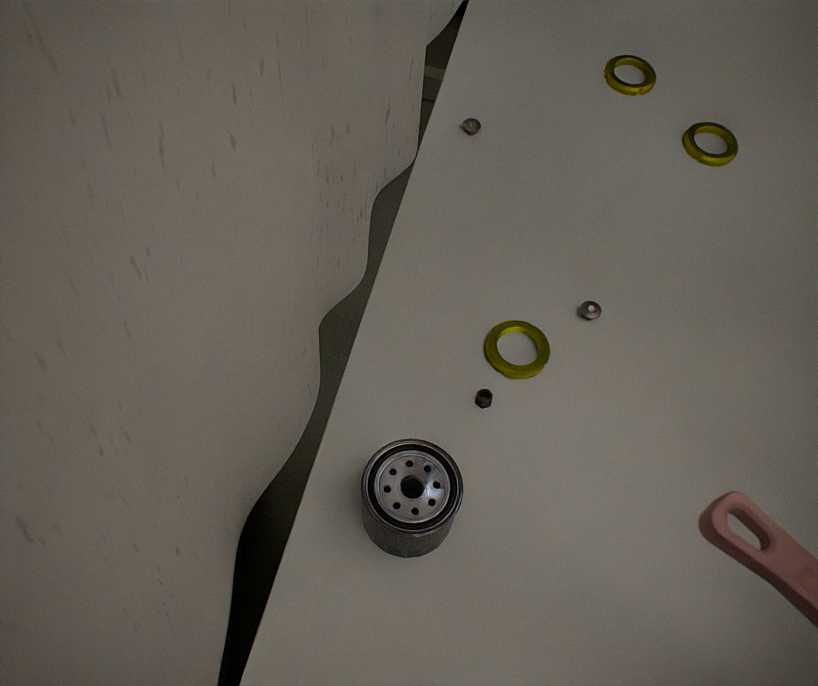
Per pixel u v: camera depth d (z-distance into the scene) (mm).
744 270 882
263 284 517
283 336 593
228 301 483
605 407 789
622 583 706
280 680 650
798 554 402
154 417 401
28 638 280
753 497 754
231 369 533
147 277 368
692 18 1081
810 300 868
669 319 844
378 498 661
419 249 866
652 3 1091
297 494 1690
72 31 262
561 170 934
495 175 924
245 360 548
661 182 936
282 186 486
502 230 886
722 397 803
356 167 691
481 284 850
